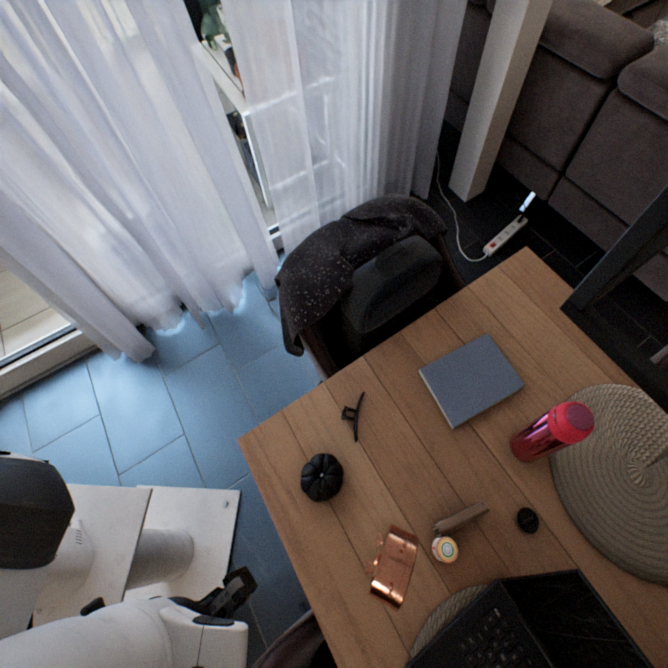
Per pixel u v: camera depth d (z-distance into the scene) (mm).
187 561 1330
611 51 1406
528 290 983
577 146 1716
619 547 703
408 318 976
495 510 741
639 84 1352
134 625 240
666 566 687
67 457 1558
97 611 249
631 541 707
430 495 757
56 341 1681
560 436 615
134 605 259
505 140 2013
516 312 952
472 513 693
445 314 955
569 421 594
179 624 261
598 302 1841
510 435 809
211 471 1517
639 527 717
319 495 722
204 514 1431
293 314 957
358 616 667
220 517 1425
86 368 1748
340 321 1137
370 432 820
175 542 1259
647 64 1351
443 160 2360
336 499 759
